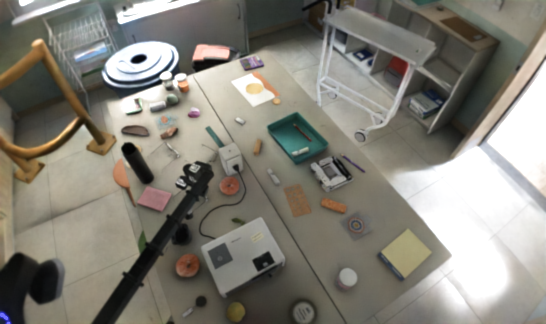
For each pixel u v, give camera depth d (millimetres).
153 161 1569
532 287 1815
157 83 2035
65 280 1882
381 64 2999
